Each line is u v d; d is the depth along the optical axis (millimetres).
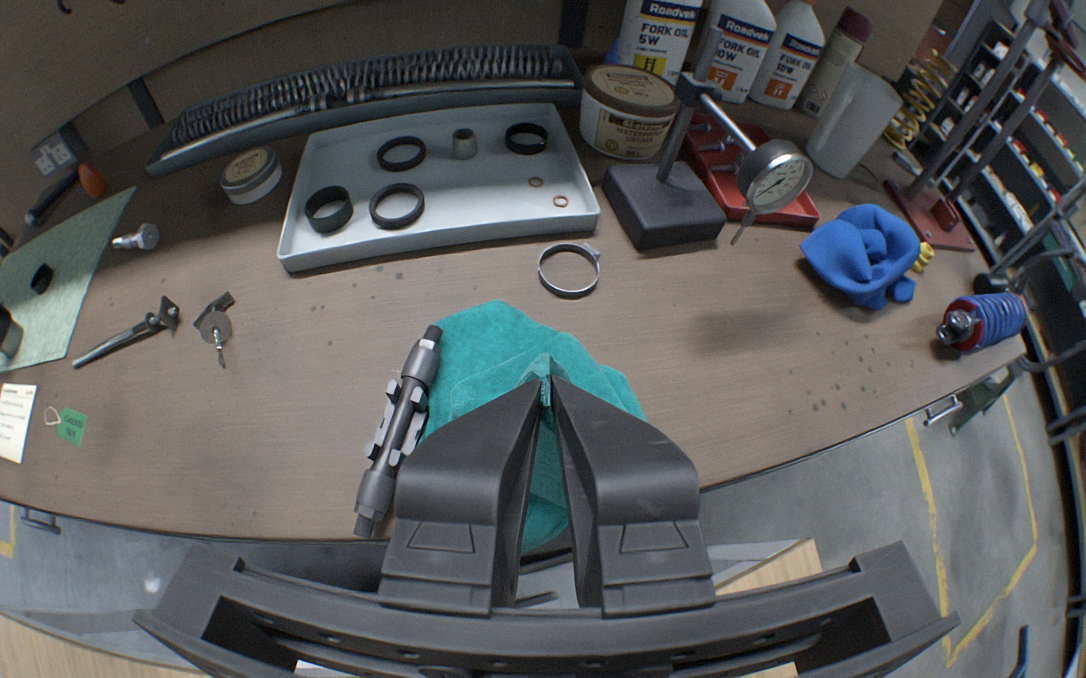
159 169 389
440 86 449
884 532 1084
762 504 1137
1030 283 1684
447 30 532
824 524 1106
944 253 464
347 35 494
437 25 520
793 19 408
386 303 330
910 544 1055
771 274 380
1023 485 1148
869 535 1082
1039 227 1346
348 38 500
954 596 922
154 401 269
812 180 475
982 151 1889
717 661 63
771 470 291
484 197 387
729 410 310
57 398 247
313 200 356
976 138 1916
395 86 440
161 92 433
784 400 317
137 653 176
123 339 280
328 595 58
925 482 1173
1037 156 1286
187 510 234
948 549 1029
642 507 68
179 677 156
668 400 310
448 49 484
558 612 58
